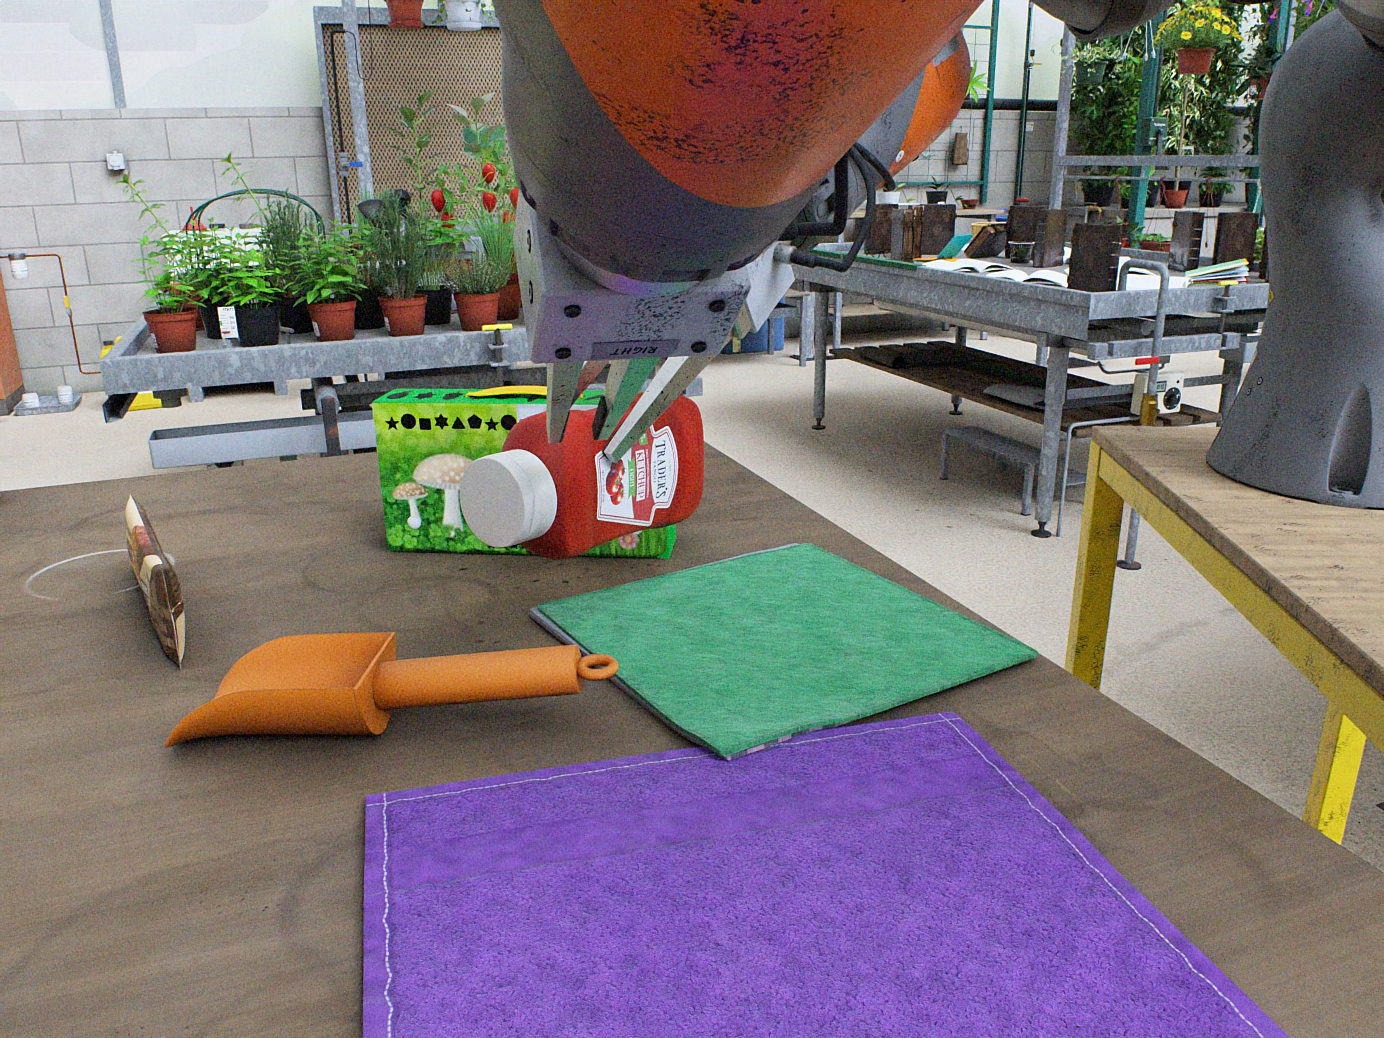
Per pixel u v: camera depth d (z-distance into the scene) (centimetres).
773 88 22.7
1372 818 177.0
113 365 194.0
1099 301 270.9
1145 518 104.8
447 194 325.1
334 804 47.8
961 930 38.9
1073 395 301.7
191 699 57.4
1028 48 671.5
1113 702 56.0
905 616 65.3
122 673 60.4
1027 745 52.0
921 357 413.8
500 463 53.0
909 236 369.6
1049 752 51.4
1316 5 345.0
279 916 40.5
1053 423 302.6
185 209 530.1
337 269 225.6
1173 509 97.0
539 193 30.8
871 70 23.2
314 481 97.4
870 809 46.4
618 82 23.8
